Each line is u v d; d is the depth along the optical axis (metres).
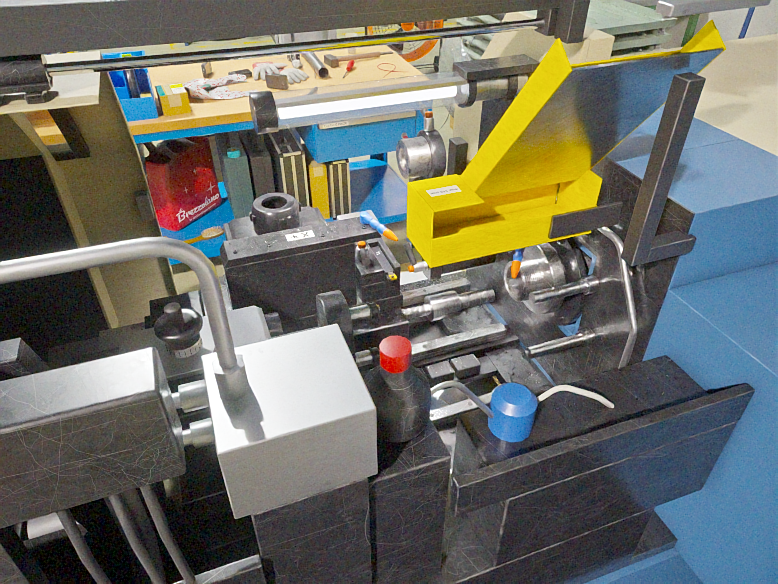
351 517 0.635
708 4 0.621
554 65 0.632
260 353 0.605
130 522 0.528
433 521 0.721
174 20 0.770
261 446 0.521
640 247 0.797
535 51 1.096
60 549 0.751
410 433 0.638
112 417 0.431
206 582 0.596
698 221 0.824
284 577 0.655
